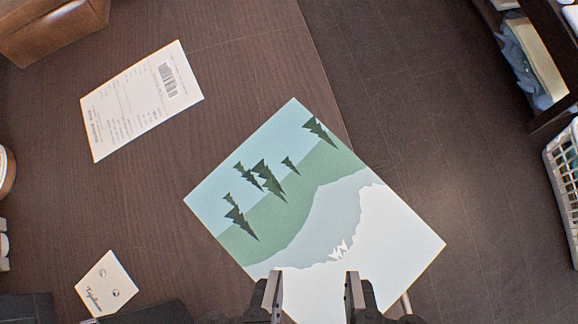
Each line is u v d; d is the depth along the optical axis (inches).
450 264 39.45
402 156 43.86
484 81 46.39
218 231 10.45
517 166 42.40
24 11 10.12
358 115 45.77
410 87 46.59
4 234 10.66
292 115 11.41
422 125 44.91
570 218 39.29
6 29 10.40
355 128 45.27
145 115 11.78
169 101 11.88
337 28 49.94
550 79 39.54
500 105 45.16
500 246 39.48
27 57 12.60
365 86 46.93
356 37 49.33
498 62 47.25
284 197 10.66
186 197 10.79
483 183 42.11
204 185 10.89
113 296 9.92
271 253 10.19
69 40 12.97
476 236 40.18
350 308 5.93
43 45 12.44
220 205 10.68
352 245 10.13
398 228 10.19
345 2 51.40
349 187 10.64
